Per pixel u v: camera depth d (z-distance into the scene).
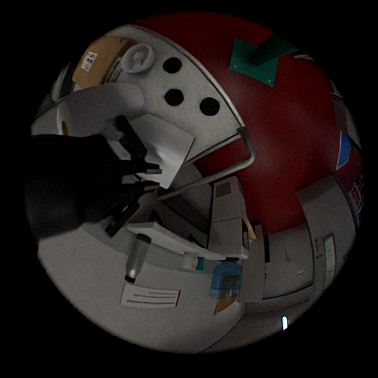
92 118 0.107
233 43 0.285
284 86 0.450
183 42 0.347
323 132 0.502
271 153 1.008
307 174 1.000
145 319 0.176
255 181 1.340
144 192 0.139
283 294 0.869
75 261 0.143
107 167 0.067
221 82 0.645
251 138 0.963
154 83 0.197
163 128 0.223
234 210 0.967
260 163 1.137
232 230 0.836
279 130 0.799
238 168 0.303
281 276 1.383
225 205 1.078
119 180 0.090
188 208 0.857
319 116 0.417
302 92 0.374
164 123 0.241
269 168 1.148
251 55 0.308
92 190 0.063
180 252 0.574
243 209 1.042
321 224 0.620
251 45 0.236
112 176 0.074
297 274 1.049
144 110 0.259
